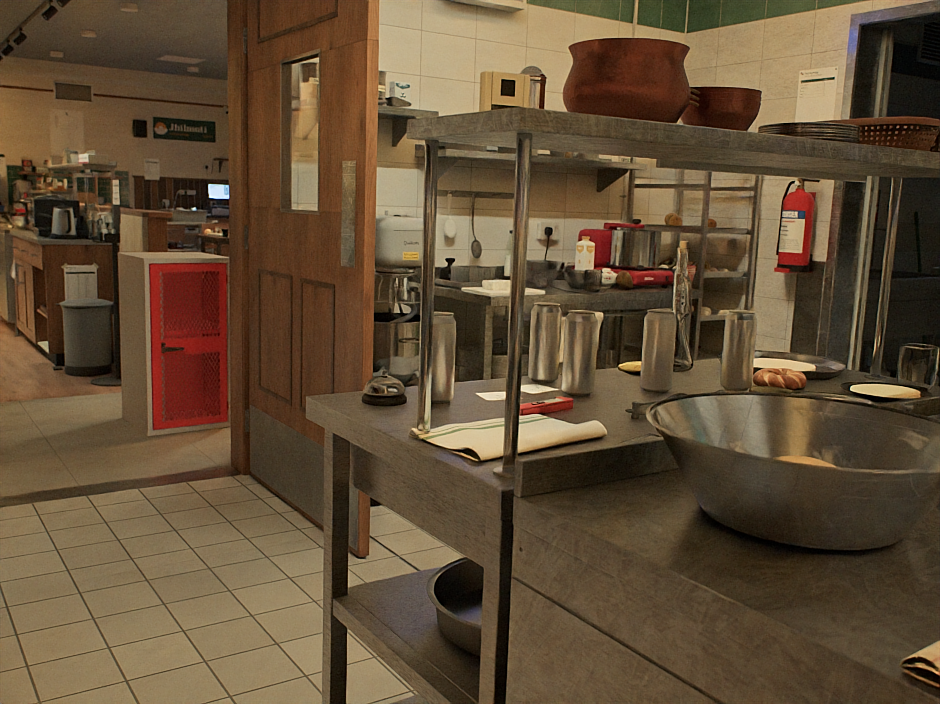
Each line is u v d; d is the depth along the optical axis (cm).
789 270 438.3
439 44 424.3
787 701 84.9
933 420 118.7
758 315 477.3
